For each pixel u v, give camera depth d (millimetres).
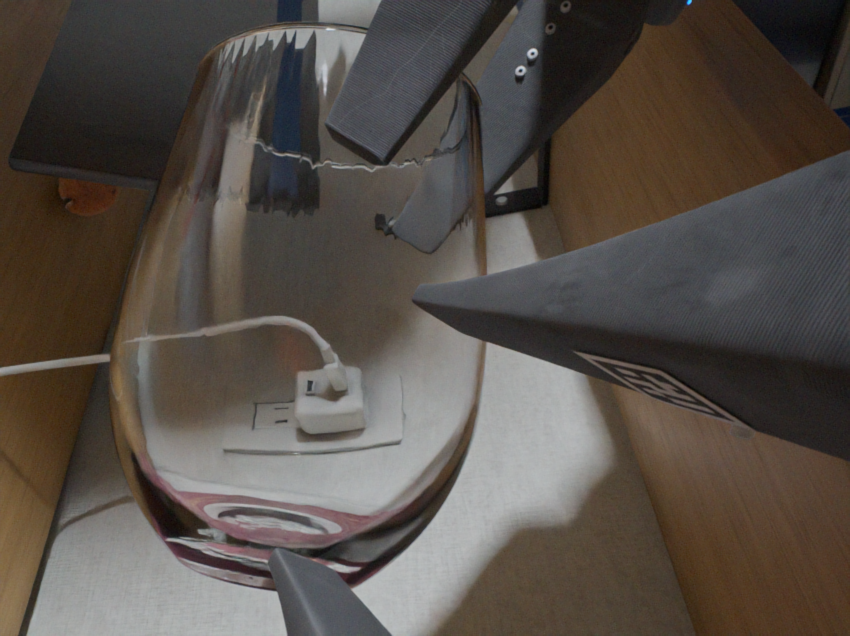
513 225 485
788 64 200
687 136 232
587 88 193
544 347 100
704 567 267
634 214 298
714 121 210
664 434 295
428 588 335
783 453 193
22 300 403
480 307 103
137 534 401
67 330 449
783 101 190
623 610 306
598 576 318
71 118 369
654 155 265
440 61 122
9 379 382
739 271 64
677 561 299
